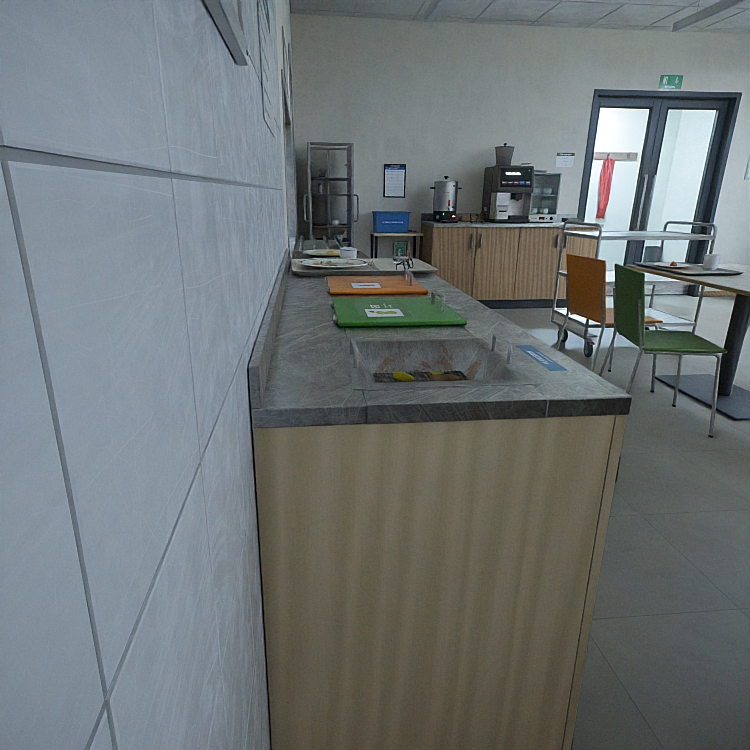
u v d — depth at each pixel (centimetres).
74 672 18.6
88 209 20.8
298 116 557.6
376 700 92.5
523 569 87.4
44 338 17.1
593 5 497.9
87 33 21.4
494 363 95.2
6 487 14.7
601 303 320.1
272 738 92.3
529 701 97.0
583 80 580.5
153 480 28.2
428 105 569.3
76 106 20.0
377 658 89.6
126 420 24.3
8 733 14.7
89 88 21.3
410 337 109.9
